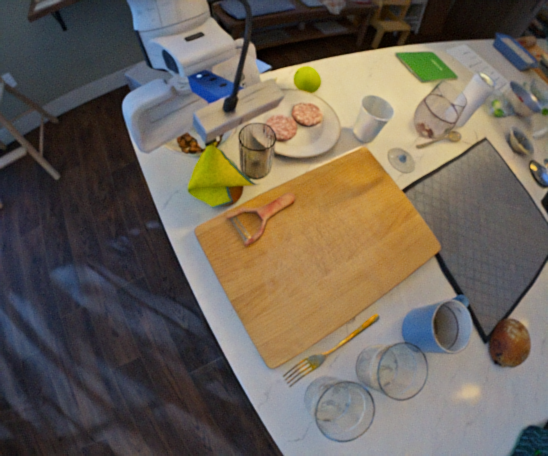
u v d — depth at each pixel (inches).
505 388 15.76
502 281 19.08
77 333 46.64
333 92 25.87
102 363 45.10
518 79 34.32
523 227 21.51
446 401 15.47
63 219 55.61
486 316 17.70
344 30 83.14
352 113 24.88
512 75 34.44
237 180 17.39
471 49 35.39
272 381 15.71
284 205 18.85
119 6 52.67
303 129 23.04
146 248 54.84
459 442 14.22
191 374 46.27
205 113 9.03
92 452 37.86
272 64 80.60
